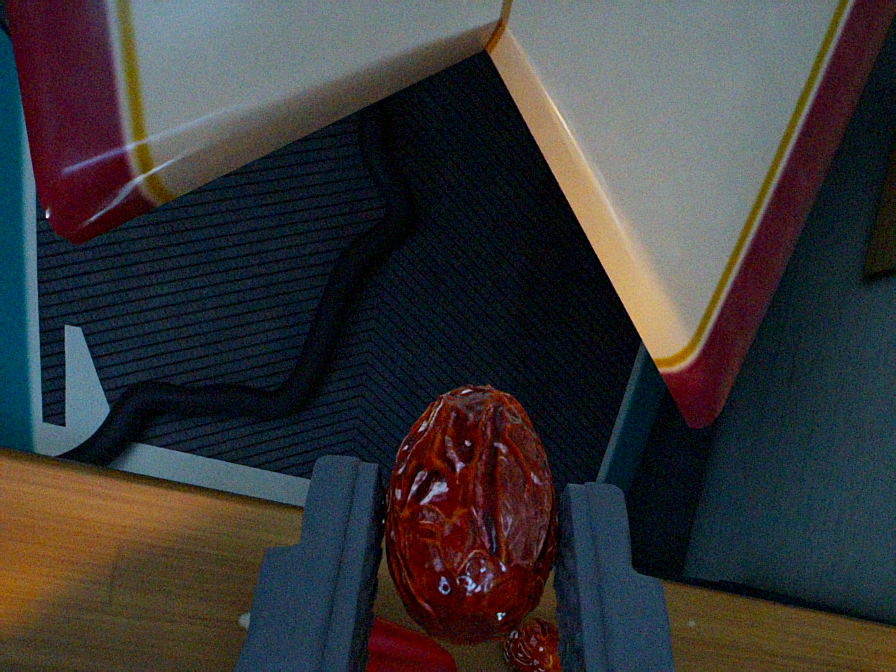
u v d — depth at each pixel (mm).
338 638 123
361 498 144
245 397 726
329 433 780
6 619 341
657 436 1058
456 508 143
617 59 329
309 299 753
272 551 131
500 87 790
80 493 344
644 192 346
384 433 800
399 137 761
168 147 280
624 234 349
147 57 272
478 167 794
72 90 269
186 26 274
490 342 826
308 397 753
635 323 374
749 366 1039
